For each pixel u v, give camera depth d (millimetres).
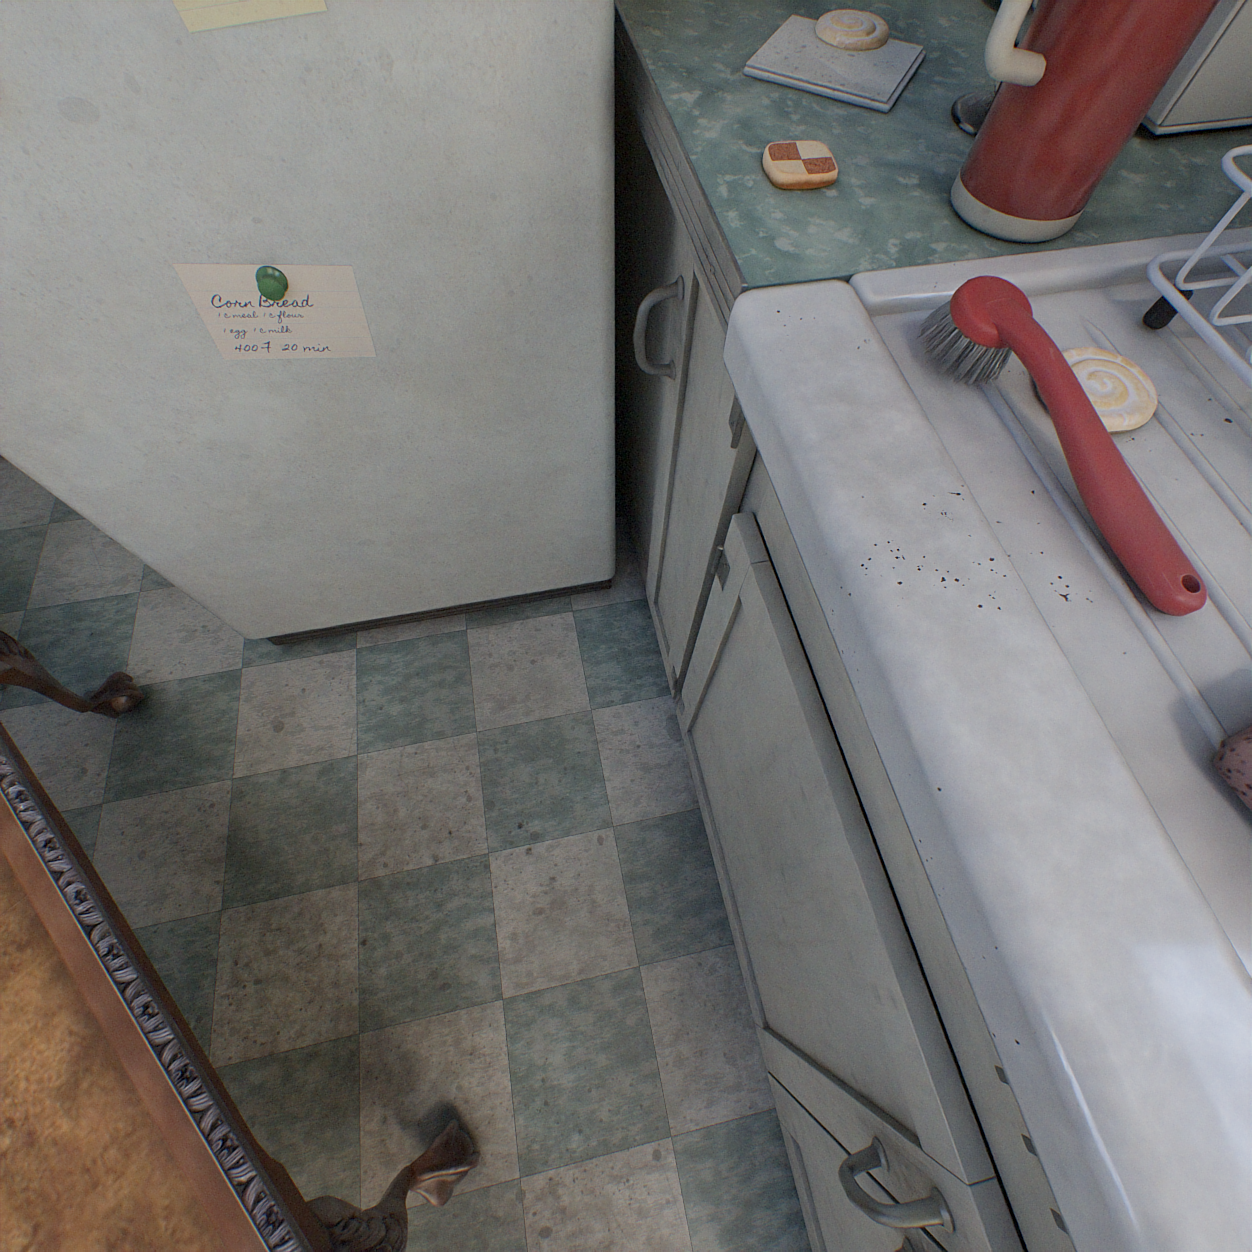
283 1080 912
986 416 318
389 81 449
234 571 920
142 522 791
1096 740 227
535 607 1283
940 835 230
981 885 212
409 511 880
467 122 481
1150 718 244
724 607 623
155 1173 520
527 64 457
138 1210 509
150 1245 500
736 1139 891
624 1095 912
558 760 1138
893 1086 432
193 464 725
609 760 1140
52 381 599
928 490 280
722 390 509
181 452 706
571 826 1085
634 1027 950
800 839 538
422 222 539
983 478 299
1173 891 204
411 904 1023
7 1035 562
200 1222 506
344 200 512
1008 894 205
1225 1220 166
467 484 854
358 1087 910
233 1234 504
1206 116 422
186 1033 628
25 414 624
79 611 1259
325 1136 883
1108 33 289
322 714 1169
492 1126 892
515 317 640
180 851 1054
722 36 498
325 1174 864
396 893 1030
